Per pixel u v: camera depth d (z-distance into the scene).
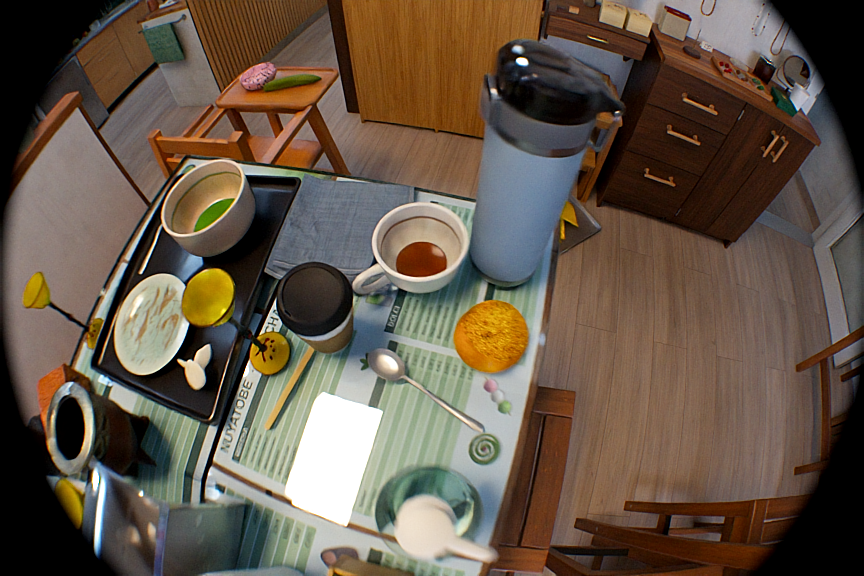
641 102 1.261
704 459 1.212
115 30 2.081
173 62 1.965
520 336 0.365
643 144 1.382
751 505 0.529
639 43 1.089
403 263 0.420
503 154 0.263
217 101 1.021
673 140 1.301
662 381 1.394
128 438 0.276
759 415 1.271
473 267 0.424
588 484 1.216
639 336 1.494
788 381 1.331
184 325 0.379
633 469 1.229
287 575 0.246
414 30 1.511
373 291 0.396
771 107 0.940
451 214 0.393
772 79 1.084
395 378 0.371
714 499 1.117
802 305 1.536
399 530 0.155
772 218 1.840
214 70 2.029
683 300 1.572
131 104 2.551
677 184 1.485
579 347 1.480
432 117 1.969
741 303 1.556
